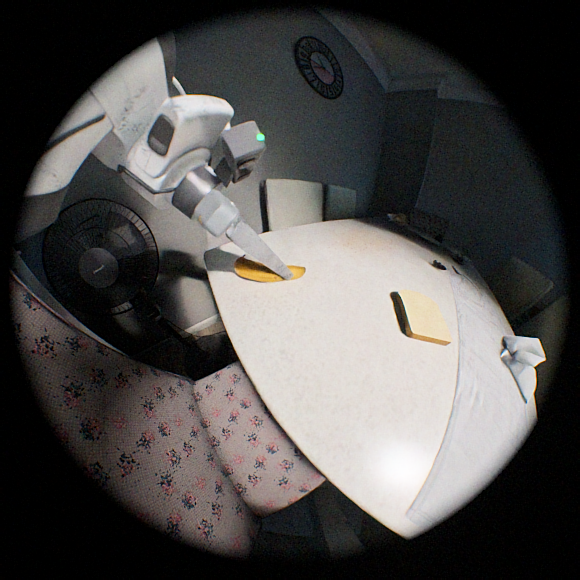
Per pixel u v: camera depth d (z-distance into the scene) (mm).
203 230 592
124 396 78
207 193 94
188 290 702
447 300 181
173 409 157
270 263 167
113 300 186
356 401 87
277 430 216
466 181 487
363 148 862
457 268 316
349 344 136
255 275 199
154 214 381
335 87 328
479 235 595
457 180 570
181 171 71
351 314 170
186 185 80
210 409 238
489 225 451
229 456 149
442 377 80
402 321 154
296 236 399
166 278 569
